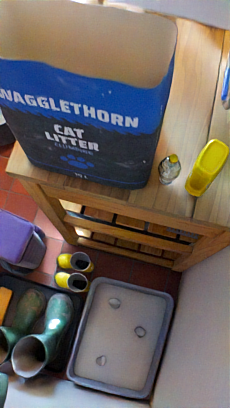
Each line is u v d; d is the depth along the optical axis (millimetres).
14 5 414
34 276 1487
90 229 1122
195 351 867
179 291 1427
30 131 533
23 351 1154
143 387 1316
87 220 1114
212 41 809
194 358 852
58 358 1382
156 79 513
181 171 707
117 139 489
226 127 737
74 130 493
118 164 572
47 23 450
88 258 1371
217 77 776
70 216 1117
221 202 689
